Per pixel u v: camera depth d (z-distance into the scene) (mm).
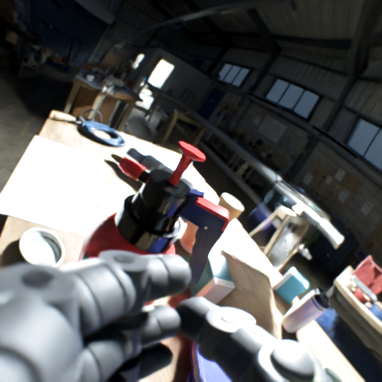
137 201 220
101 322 52
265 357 59
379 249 3160
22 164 456
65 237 393
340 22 3812
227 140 2739
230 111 7519
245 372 60
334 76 4691
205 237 230
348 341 1285
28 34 3088
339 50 4371
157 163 783
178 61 7629
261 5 2034
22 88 2860
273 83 6461
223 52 8992
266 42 5952
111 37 8811
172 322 94
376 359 1225
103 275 62
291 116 5635
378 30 3543
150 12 8814
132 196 248
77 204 498
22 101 2448
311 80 5365
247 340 74
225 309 105
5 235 285
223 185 4511
